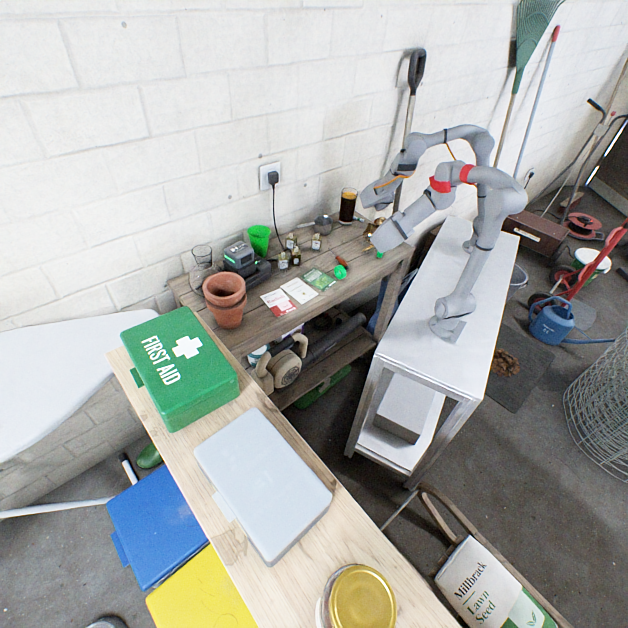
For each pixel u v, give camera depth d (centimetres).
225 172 115.7
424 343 115.3
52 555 135.4
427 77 151.1
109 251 106.1
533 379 206.7
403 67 139.0
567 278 260.8
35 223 89.6
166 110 93.9
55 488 151.0
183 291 121.8
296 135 125.2
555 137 291.2
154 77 87.8
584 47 229.9
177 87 92.4
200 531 100.6
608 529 155.1
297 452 66.1
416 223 112.6
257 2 92.9
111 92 84.1
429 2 128.8
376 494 158.3
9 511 106.3
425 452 137.7
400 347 113.4
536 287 265.5
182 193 110.3
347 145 144.1
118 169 94.7
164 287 126.7
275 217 141.6
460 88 170.4
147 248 113.6
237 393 71.7
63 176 87.6
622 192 350.9
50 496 148.9
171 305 133.6
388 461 154.6
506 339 226.7
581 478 169.6
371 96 137.1
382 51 128.0
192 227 119.7
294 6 99.4
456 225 166.0
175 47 87.0
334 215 161.8
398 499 157.5
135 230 107.5
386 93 141.2
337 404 187.5
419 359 110.7
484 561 116.8
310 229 152.7
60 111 80.1
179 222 115.5
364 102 136.6
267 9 95.4
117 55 80.8
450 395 107.7
